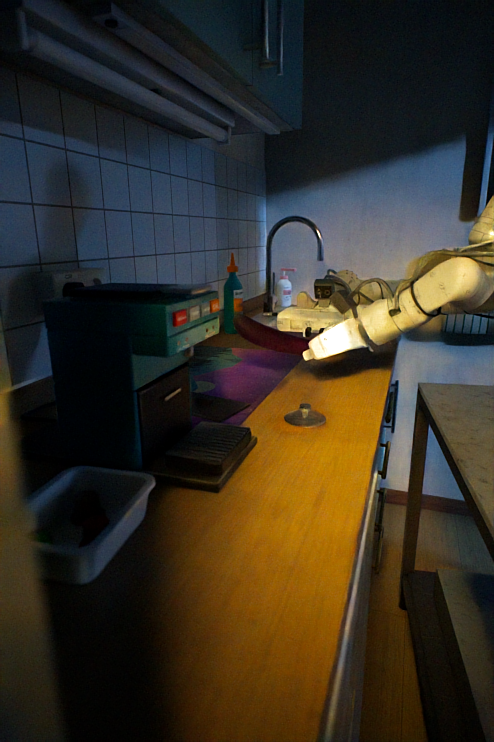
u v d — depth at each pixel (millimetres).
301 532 481
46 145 817
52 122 826
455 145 1714
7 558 104
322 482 578
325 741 338
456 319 1811
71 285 815
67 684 321
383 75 1732
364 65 1744
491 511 728
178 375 656
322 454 652
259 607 385
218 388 936
